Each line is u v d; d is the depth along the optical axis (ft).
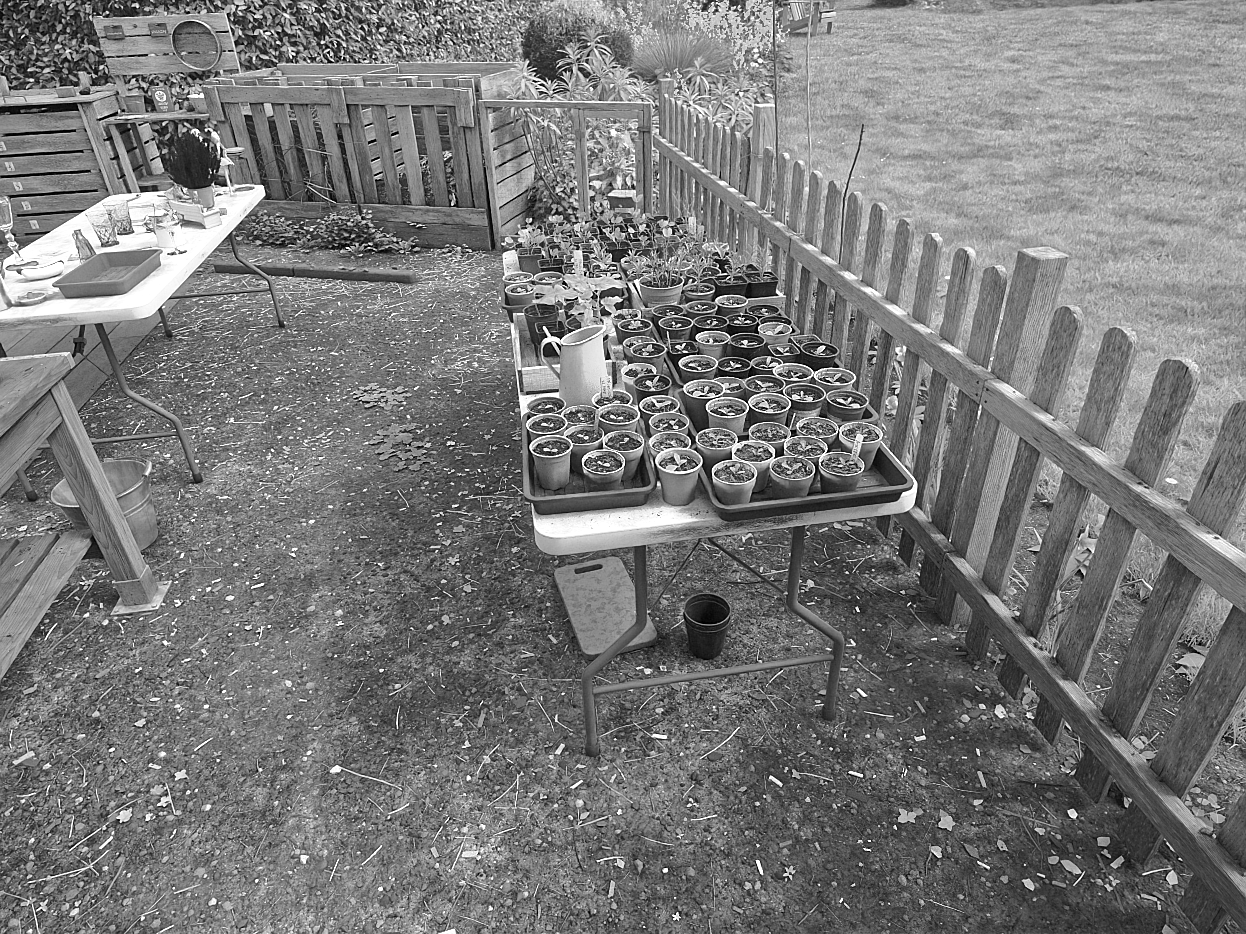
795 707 6.694
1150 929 5.075
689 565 8.334
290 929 5.275
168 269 9.639
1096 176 21.635
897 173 22.494
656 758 6.309
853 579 8.043
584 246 8.999
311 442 10.875
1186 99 28.683
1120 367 4.989
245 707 6.907
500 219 17.835
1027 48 39.320
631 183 19.075
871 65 37.498
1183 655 7.033
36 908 5.460
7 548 7.564
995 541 6.518
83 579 8.490
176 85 22.714
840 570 8.175
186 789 6.222
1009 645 6.300
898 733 6.420
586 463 5.015
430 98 16.639
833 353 6.280
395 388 12.208
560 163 18.808
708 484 4.943
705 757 6.297
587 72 30.689
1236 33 41.563
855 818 5.806
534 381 6.335
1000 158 23.148
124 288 8.883
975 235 17.549
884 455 5.187
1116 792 5.892
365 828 5.881
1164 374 4.673
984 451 6.509
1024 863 5.473
